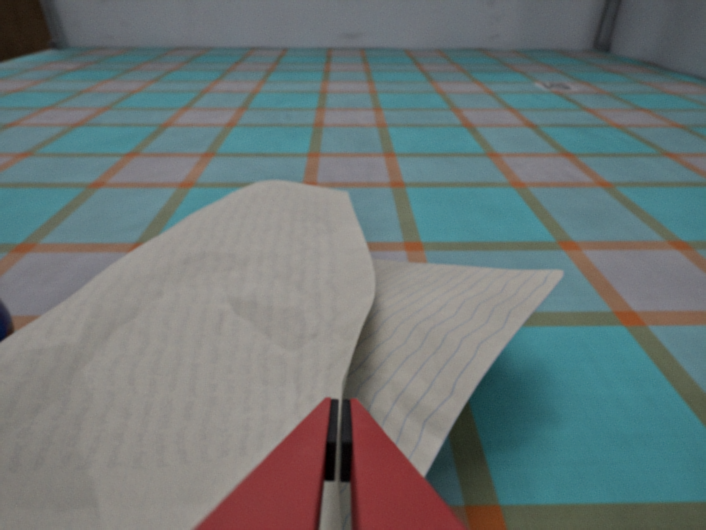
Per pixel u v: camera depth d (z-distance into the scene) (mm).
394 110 597
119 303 176
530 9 1047
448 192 374
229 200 272
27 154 444
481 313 168
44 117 556
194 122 542
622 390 197
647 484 160
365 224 325
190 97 650
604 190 380
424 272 220
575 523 149
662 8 900
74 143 473
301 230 234
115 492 131
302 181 391
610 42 1066
